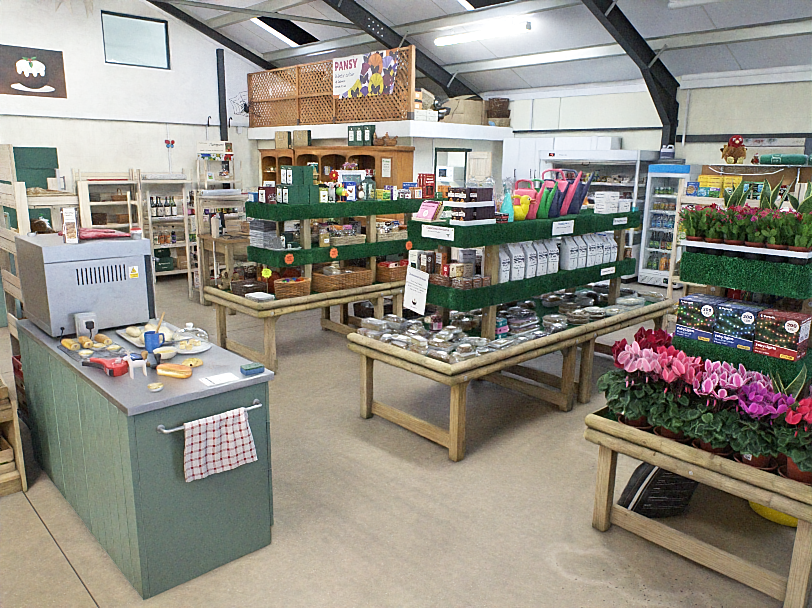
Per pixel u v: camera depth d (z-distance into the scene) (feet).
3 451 11.437
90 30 37.263
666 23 27.345
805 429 7.906
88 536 10.278
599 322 15.948
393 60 33.483
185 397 8.632
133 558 8.873
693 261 9.674
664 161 30.392
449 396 16.608
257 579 9.298
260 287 18.838
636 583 9.344
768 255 8.940
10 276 15.064
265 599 8.881
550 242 15.496
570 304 17.156
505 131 38.535
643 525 10.225
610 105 34.109
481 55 35.362
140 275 11.807
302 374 18.111
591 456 13.352
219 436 8.916
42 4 35.408
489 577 9.426
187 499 9.000
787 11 24.313
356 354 20.037
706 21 26.394
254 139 45.665
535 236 14.639
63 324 11.043
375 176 35.157
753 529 10.775
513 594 9.065
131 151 40.028
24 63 35.303
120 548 9.259
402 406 15.886
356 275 19.610
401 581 9.305
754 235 9.057
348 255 20.006
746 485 8.435
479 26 32.234
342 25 34.762
